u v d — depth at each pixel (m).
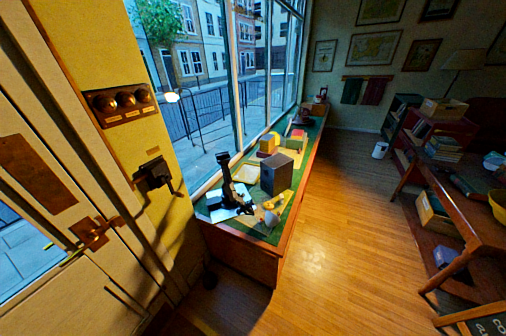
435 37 2.815
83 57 0.545
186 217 1.162
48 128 0.511
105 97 0.599
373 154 2.974
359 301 1.256
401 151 2.754
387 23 2.968
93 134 0.596
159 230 0.971
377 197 2.155
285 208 1.280
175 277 1.162
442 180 1.268
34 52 0.448
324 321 1.170
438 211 1.563
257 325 1.168
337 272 1.431
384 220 1.854
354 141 3.578
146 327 1.040
